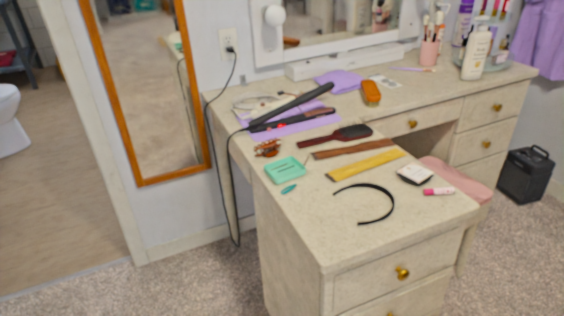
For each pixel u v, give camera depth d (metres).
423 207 0.847
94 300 1.601
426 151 1.666
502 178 2.038
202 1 1.301
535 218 1.872
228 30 1.380
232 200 1.700
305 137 1.130
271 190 0.925
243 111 1.298
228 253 1.781
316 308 0.860
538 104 1.956
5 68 3.476
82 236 1.929
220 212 1.792
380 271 0.832
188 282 1.653
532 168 1.824
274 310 1.298
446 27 1.779
